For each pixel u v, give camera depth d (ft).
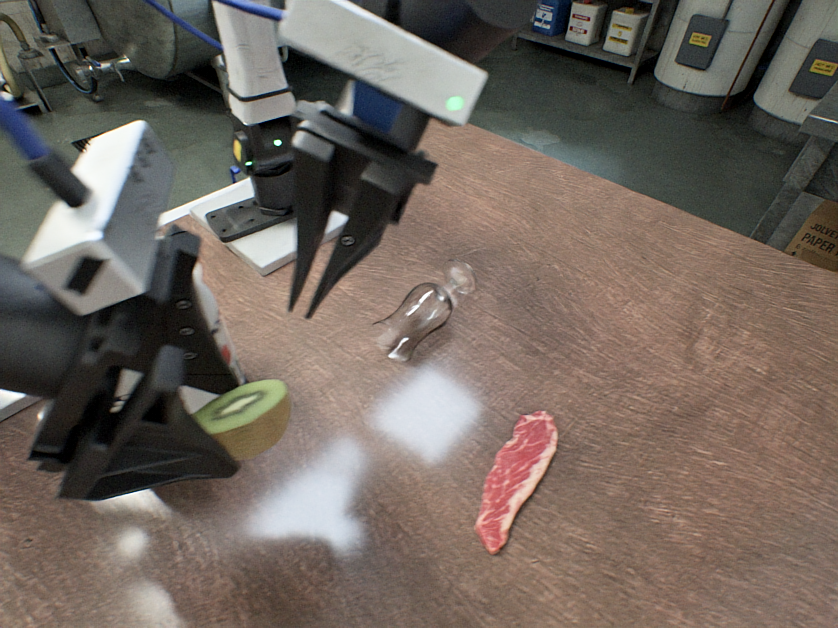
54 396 0.683
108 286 0.510
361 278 1.994
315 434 1.478
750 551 1.255
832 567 1.230
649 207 2.406
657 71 10.592
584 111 10.400
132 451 0.763
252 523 1.287
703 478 1.395
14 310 0.620
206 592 1.169
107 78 11.345
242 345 1.727
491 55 12.910
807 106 8.850
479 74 0.677
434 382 1.624
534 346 1.744
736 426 1.520
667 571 1.218
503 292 1.946
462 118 0.700
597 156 8.959
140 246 0.548
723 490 1.371
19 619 1.124
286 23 0.666
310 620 1.131
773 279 2.028
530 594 1.177
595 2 11.873
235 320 1.814
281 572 1.203
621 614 1.149
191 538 1.257
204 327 0.919
